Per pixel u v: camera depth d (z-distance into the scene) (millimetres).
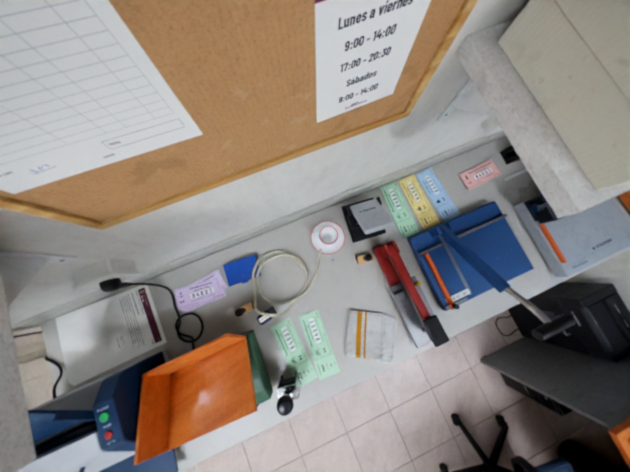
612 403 947
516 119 283
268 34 191
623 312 1134
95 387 519
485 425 1497
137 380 555
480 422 1502
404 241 780
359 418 1479
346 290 743
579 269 732
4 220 276
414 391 1520
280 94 255
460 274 731
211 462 1405
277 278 742
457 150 786
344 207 773
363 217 678
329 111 316
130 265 540
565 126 267
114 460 518
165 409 563
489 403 1523
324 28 205
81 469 477
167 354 690
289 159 383
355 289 745
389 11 215
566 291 1274
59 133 197
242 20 174
